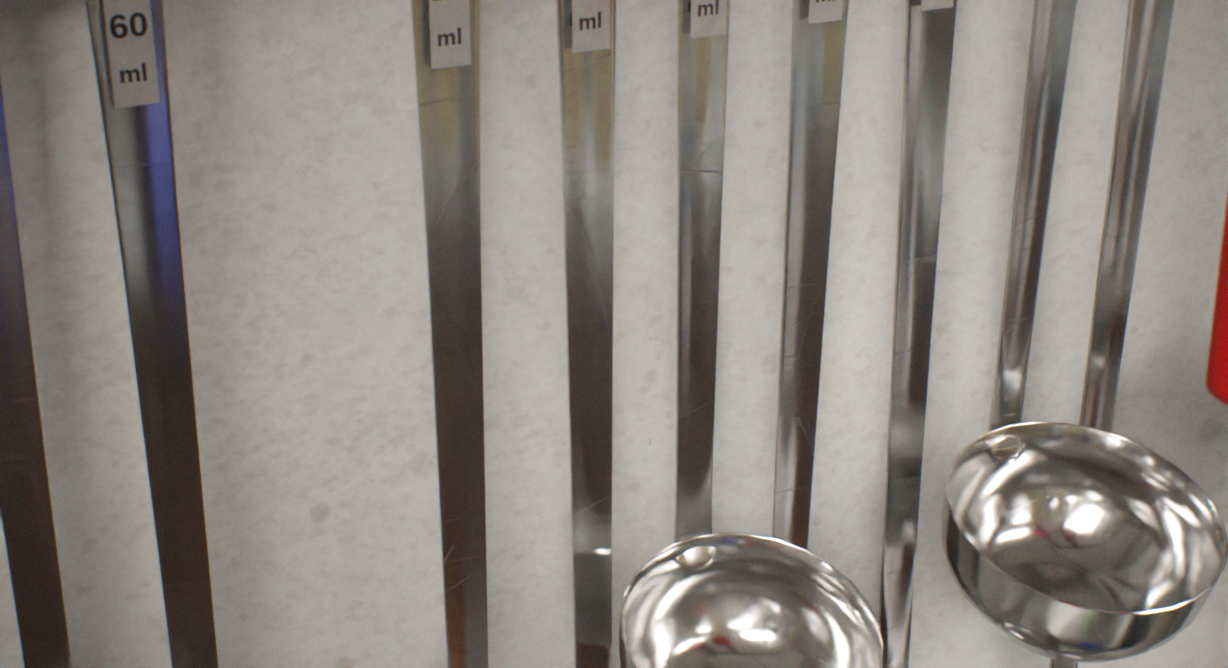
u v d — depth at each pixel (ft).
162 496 1.585
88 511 1.671
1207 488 2.247
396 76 1.663
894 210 1.931
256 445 1.718
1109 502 2.019
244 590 1.759
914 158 1.784
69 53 1.540
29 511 1.545
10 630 1.676
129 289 1.508
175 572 1.616
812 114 1.729
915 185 1.795
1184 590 1.927
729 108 1.813
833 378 1.966
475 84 1.571
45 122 1.550
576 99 1.615
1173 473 1.963
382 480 1.783
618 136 1.773
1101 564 2.007
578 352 1.706
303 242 1.676
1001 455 1.990
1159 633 1.812
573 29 1.581
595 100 1.623
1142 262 2.092
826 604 1.851
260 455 1.723
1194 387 2.185
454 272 1.630
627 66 1.754
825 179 1.762
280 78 1.620
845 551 2.046
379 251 1.709
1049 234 2.025
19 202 1.561
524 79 1.715
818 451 1.988
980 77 1.923
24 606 1.573
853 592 1.816
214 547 1.733
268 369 1.700
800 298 1.805
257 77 1.611
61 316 1.606
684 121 1.668
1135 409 2.158
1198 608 1.835
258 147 1.631
